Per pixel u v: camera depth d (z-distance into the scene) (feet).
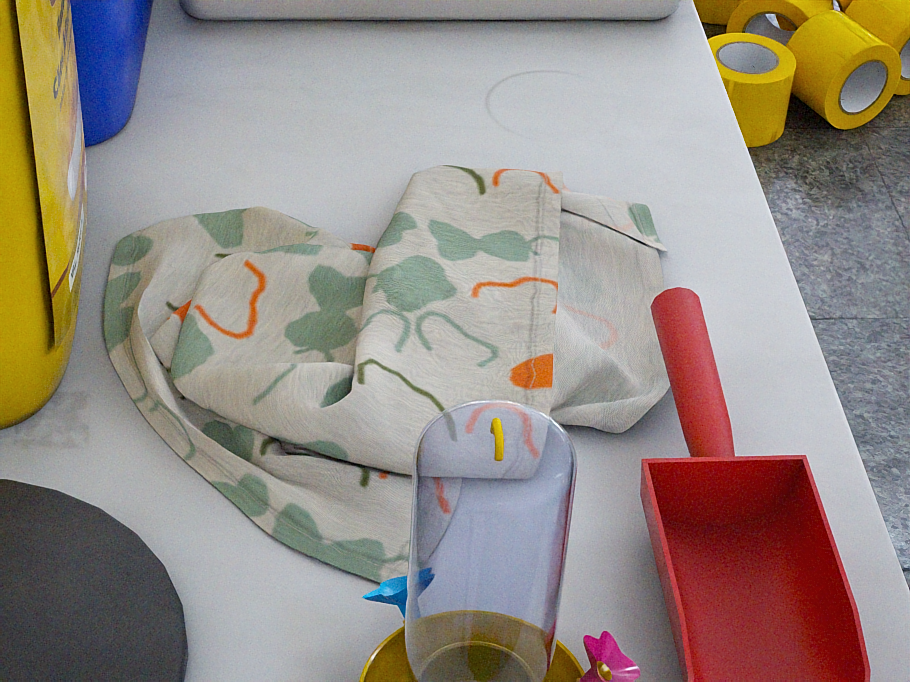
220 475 2.686
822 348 7.506
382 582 2.448
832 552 2.463
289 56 3.564
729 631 2.505
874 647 2.508
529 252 3.041
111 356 2.872
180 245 3.043
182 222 3.081
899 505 6.843
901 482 6.937
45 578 2.452
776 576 2.570
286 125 3.385
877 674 2.472
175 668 2.369
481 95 3.494
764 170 8.444
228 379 2.719
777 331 3.007
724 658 2.467
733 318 3.027
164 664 2.370
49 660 2.347
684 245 3.170
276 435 2.658
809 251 7.997
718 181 3.320
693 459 2.580
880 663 2.487
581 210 3.140
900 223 8.186
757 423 2.837
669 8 3.704
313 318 2.928
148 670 2.359
